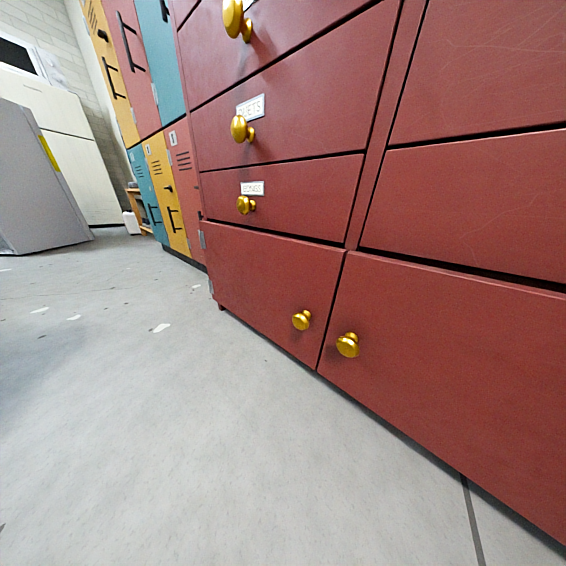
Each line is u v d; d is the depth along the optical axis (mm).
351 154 194
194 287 728
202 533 194
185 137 527
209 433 277
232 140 285
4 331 450
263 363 402
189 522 200
